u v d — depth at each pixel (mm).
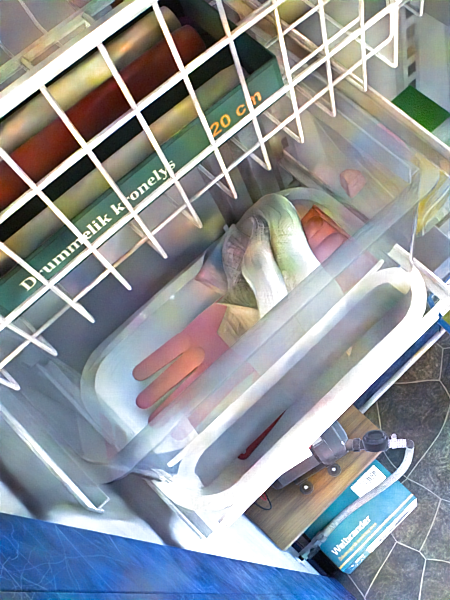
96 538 469
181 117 358
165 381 676
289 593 959
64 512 496
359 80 531
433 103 821
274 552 1307
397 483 1677
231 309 681
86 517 530
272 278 659
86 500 443
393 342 734
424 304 747
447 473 1831
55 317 351
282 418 869
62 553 394
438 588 1752
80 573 392
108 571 434
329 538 1636
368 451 1395
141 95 372
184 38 373
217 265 694
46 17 473
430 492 1816
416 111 817
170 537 711
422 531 1788
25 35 470
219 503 683
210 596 593
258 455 855
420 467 1832
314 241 724
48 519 456
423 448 1846
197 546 784
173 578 545
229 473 844
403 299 784
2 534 347
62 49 211
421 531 1788
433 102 821
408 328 739
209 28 394
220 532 995
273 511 1420
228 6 574
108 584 414
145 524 669
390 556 1769
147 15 377
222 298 681
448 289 745
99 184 346
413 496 1670
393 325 835
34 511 447
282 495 1430
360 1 328
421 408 1875
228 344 689
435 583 1755
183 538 758
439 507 1806
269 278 657
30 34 473
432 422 1866
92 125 362
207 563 694
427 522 1795
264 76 366
